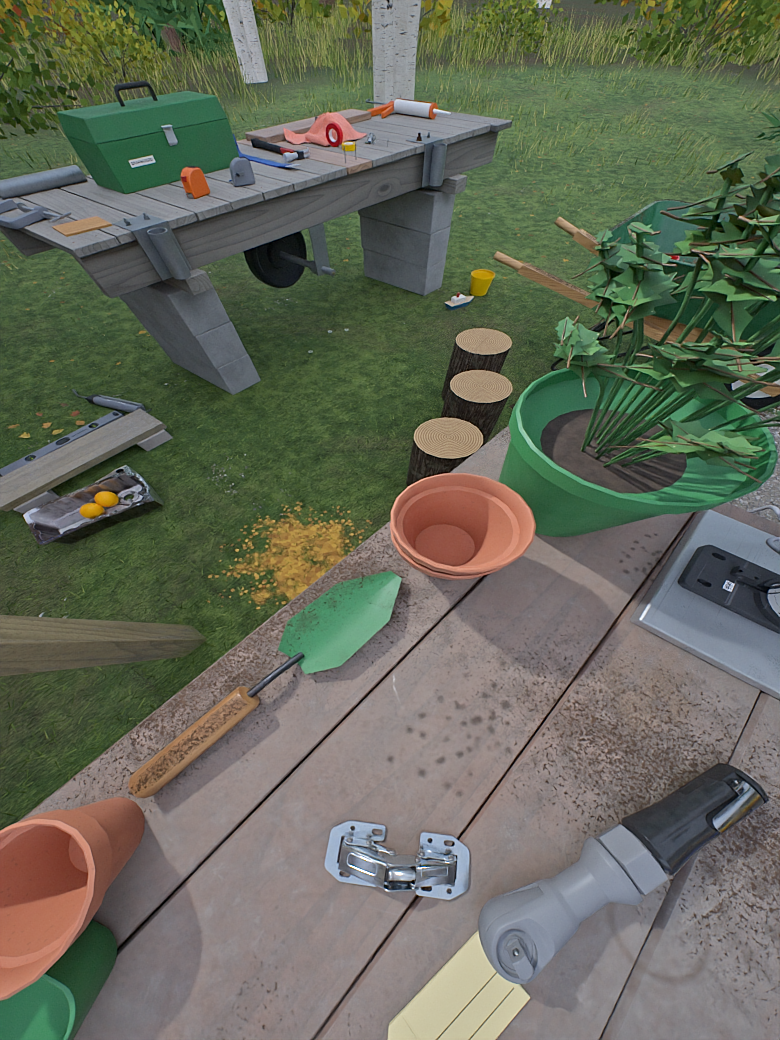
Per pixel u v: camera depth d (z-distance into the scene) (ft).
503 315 6.963
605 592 1.227
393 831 0.898
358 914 0.821
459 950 0.788
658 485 0.973
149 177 3.844
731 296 0.486
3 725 3.313
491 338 4.661
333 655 1.089
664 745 0.990
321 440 5.217
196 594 3.965
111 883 0.786
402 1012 0.741
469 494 1.070
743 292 0.487
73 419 5.495
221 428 5.365
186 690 1.071
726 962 0.777
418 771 0.963
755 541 1.262
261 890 0.843
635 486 0.972
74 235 3.268
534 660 1.111
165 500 4.665
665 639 1.132
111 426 4.956
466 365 4.724
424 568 0.952
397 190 5.036
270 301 7.313
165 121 3.636
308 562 4.174
